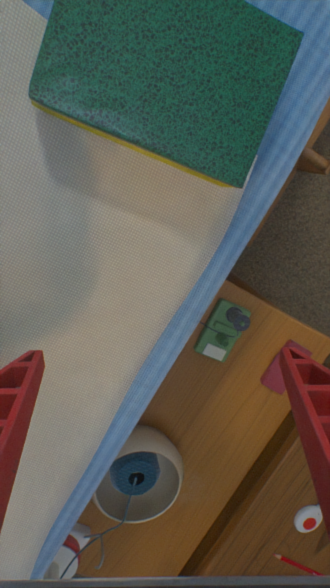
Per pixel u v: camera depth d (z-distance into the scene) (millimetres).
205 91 207
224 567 745
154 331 273
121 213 248
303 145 259
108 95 199
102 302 262
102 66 196
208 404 692
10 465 134
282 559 753
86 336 266
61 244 247
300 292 1298
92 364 272
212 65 205
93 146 235
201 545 812
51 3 214
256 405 708
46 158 233
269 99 214
